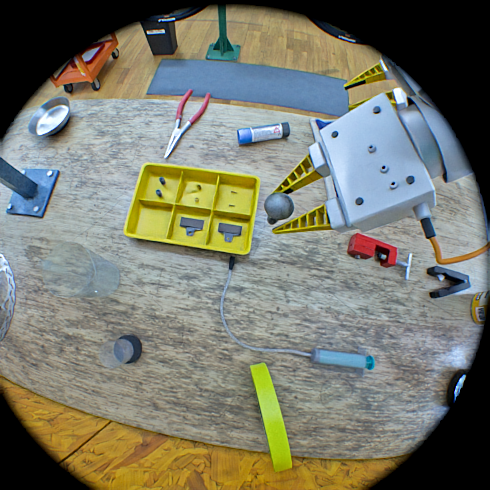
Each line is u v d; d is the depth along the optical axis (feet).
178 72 5.188
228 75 5.129
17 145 1.414
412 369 1.083
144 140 1.373
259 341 1.130
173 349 1.129
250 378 1.097
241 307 1.164
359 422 1.040
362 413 1.049
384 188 0.518
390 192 0.508
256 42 5.421
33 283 1.206
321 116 4.861
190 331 1.145
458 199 1.270
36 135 1.420
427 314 1.137
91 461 0.728
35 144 1.403
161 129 1.387
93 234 1.256
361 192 0.558
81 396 1.085
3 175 1.031
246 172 1.314
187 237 1.235
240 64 5.208
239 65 5.200
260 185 1.296
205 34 5.538
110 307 1.174
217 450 1.004
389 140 0.510
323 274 1.190
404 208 0.515
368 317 1.142
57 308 1.176
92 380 1.101
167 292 1.185
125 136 1.383
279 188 0.809
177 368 1.111
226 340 1.134
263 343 1.128
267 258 1.212
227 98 4.972
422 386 1.062
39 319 1.165
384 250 1.165
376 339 1.120
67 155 1.370
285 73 5.128
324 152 0.679
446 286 1.164
